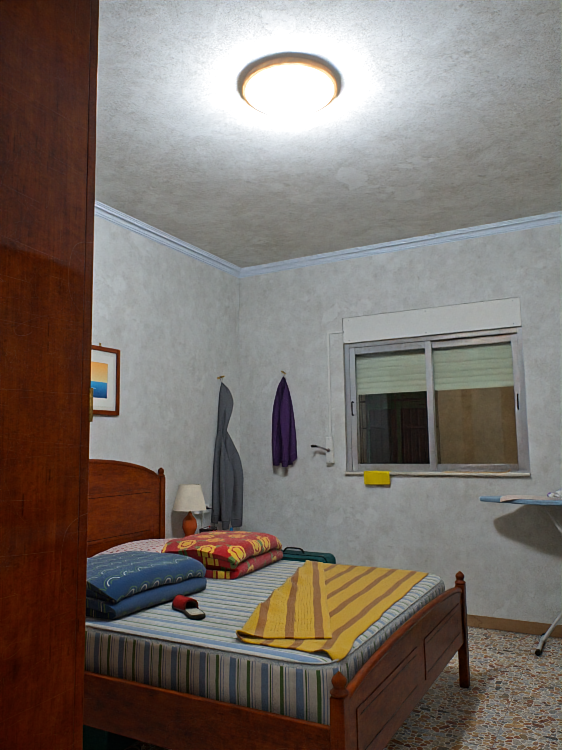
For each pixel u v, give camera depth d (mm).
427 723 2665
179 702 2017
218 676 1998
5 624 749
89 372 900
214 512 4633
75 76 913
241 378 5148
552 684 3076
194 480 4512
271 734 1846
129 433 3940
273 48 2320
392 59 2395
